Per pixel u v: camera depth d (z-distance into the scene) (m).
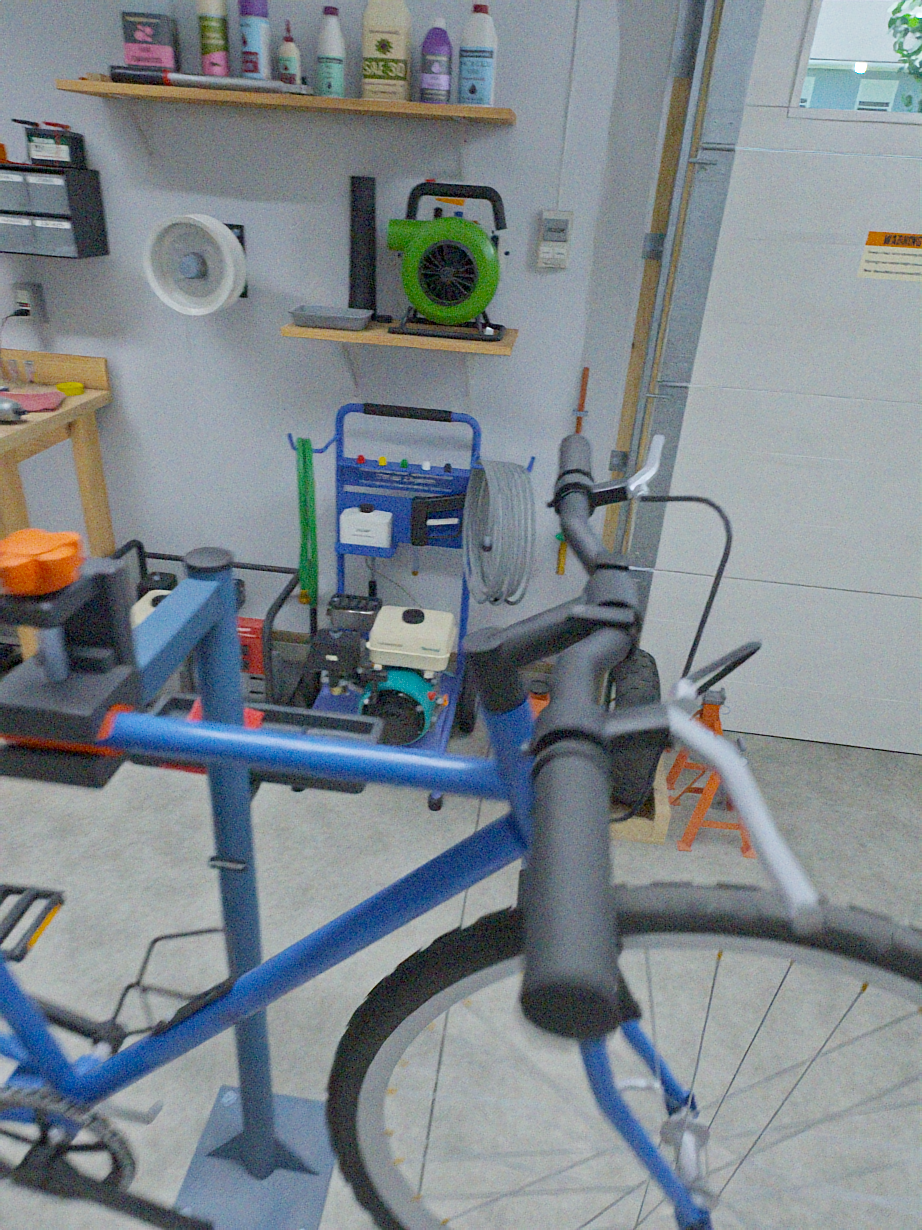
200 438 2.429
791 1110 1.537
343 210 2.092
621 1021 0.249
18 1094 0.774
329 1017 1.645
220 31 1.876
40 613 0.553
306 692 2.417
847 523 2.238
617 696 2.068
